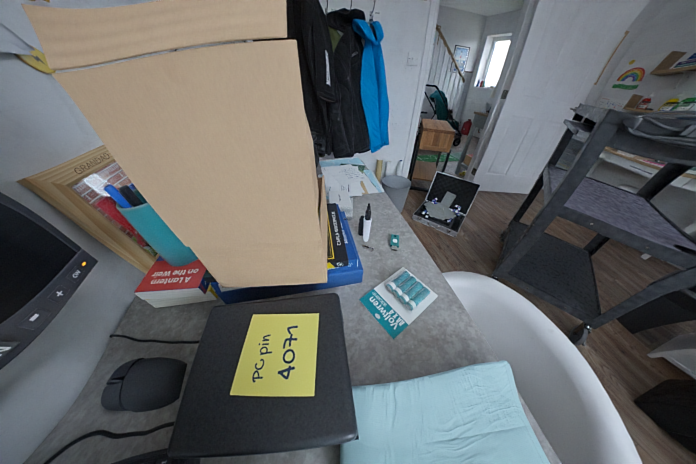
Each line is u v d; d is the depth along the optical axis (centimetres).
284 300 22.0
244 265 20.6
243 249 19.0
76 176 21.8
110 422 16.3
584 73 126.2
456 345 24.8
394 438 15.6
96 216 23.6
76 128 22.8
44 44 6.7
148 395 17.0
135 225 22.4
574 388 26.7
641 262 123.7
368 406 17.3
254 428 12.9
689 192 120.6
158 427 15.4
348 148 119.4
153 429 15.4
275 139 11.4
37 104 18.4
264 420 13.4
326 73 92.7
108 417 16.6
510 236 123.3
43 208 18.6
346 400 14.7
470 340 25.2
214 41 7.6
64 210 20.0
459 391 18.1
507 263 95.6
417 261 36.8
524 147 174.6
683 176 102.2
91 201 23.6
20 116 17.1
